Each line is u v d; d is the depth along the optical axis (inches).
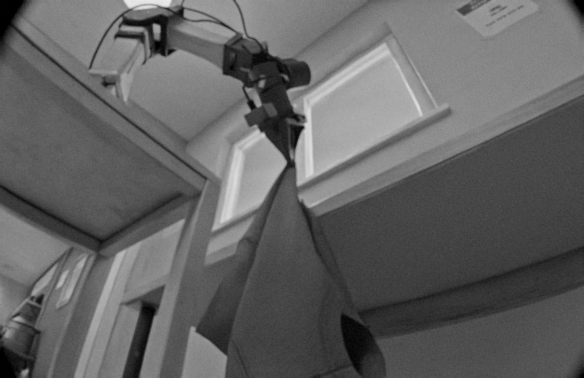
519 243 17.13
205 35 23.41
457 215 14.77
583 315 16.42
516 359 17.97
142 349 23.36
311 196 41.28
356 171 38.07
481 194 13.47
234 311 12.65
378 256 18.11
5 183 14.85
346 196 14.45
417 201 13.88
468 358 20.00
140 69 77.55
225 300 12.88
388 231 15.91
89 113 10.42
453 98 33.79
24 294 205.85
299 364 9.63
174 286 11.09
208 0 64.69
